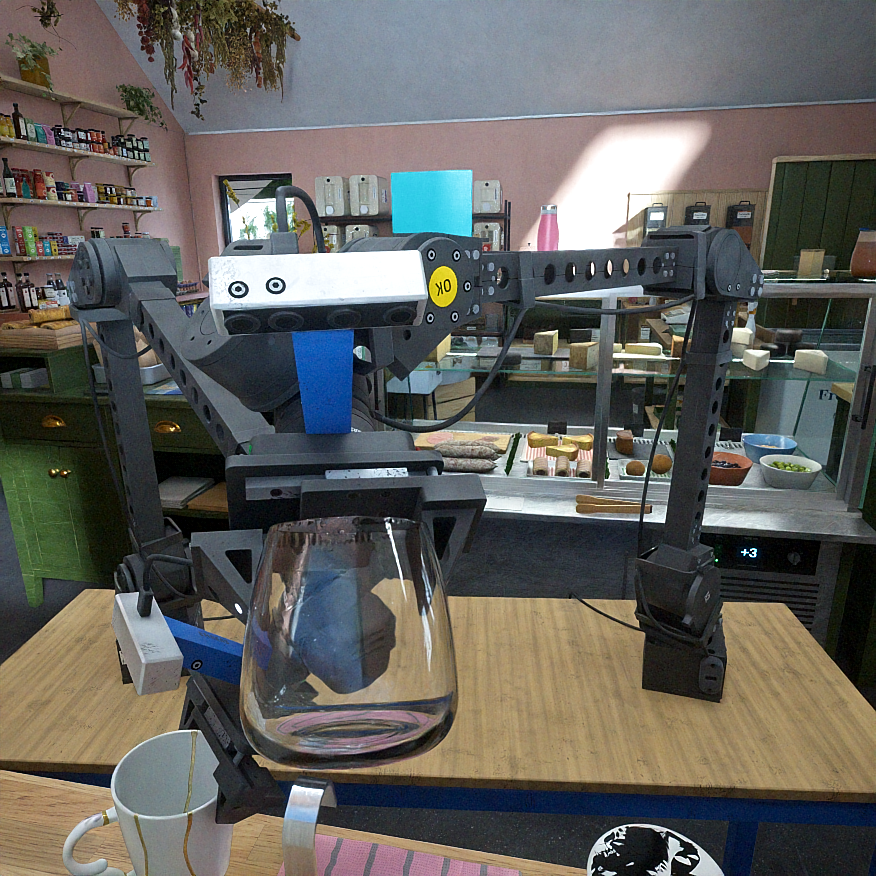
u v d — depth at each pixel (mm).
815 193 3796
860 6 4956
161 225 6652
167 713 832
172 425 2320
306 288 274
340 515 320
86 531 2556
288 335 343
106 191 5761
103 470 2459
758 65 5510
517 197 6500
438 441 2545
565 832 1660
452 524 322
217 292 267
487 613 1043
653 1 5091
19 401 2409
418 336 385
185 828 462
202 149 6990
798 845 1616
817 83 5609
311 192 6892
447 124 6434
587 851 1608
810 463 2129
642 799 724
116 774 486
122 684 887
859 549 2226
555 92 5986
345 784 744
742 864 1180
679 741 774
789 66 5488
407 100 6254
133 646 427
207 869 491
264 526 342
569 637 978
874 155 3675
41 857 599
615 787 719
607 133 6178
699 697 843
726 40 5330
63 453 2464
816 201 3806
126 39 5947
